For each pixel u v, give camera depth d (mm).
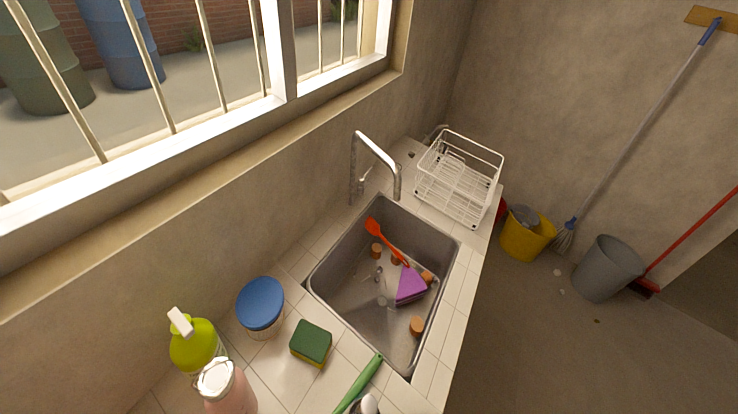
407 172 1127
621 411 1405
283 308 617
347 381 570
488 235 934
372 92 898
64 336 357
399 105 1164
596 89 1582
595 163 1742
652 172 1592
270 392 538
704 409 1464
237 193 536
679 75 1312
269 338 599
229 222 544
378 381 578
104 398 438
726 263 2344
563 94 1686
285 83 634
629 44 1423
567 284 1947
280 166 621
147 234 407
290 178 669
